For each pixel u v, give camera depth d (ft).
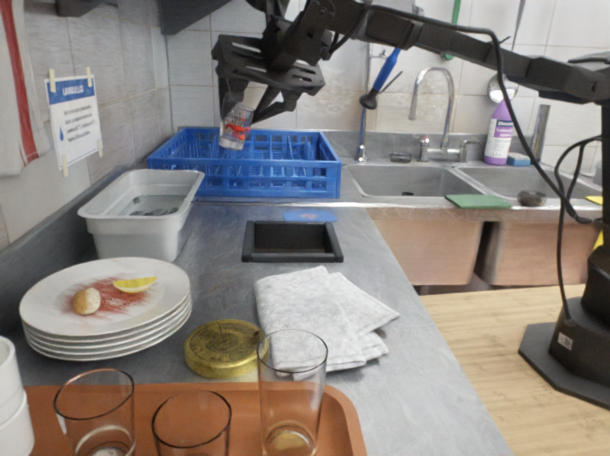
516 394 1.993
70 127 2.638
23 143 1.765
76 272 2.152
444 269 4.386
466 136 5.599
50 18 2.398
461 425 1.547
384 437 1.485
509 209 3.919
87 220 2.431
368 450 1.434
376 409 1.602
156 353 1.851
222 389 1.574
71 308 1.888
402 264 4.331
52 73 2.409
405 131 5.583
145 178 3.345
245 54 1.740
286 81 1.807
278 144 5.341
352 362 1.775
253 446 1.420
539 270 4.469
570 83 1.554
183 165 3.757
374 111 5.464
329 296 2.100
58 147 2.490
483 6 5.116
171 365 1.784
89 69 2.897
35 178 2.258
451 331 2.437
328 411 1.552
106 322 1.801
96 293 1.914
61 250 2.412
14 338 1.909
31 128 1.793
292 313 1.985
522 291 2.895
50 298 1.946
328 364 1.753
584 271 4.511
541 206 3.919
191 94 5.241
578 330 2.054
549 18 5.215
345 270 2.634
